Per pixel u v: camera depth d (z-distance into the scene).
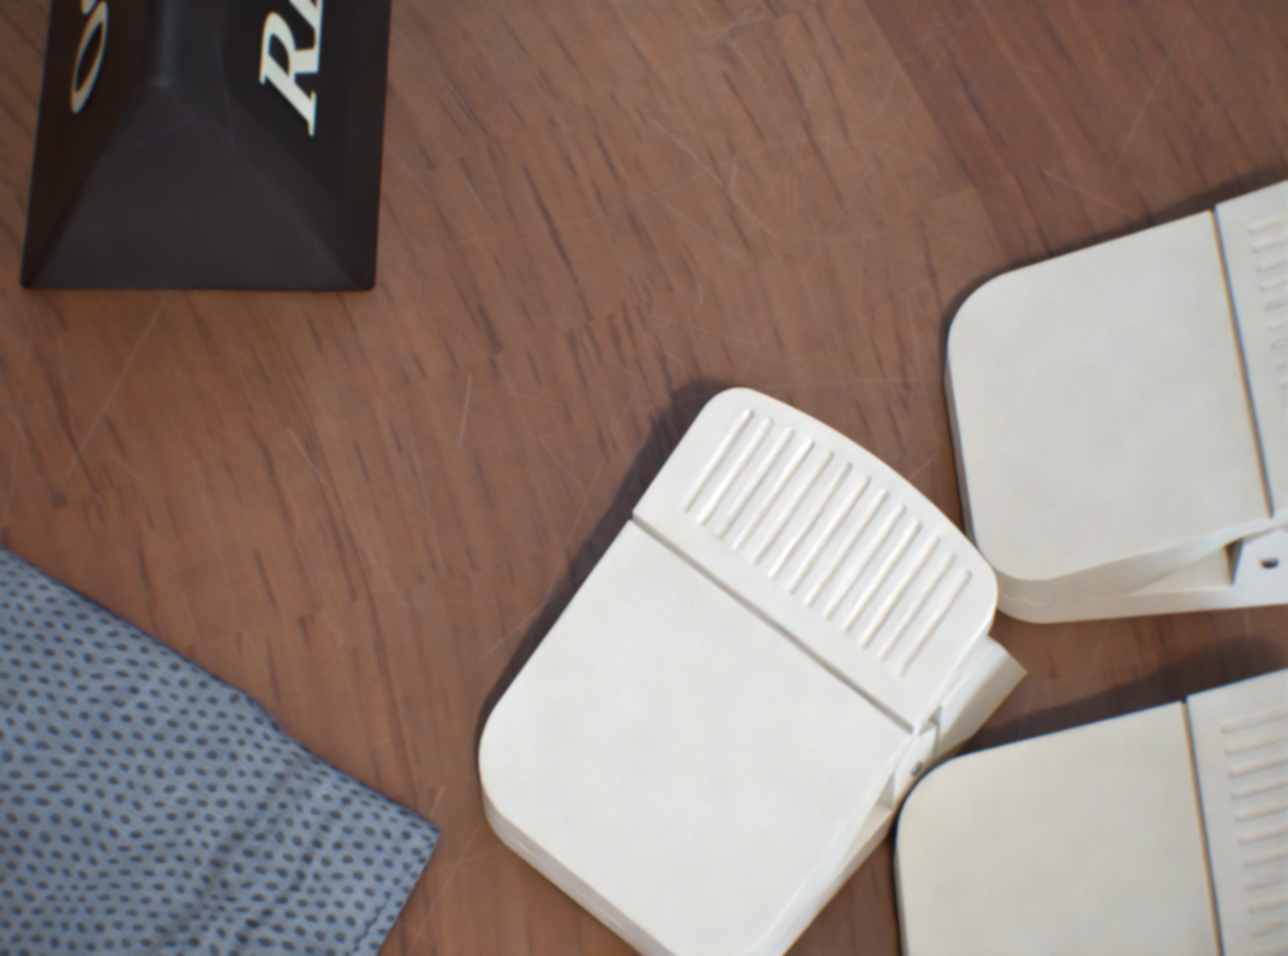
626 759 0.461
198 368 0.505
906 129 0.523
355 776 0.475
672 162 0.520
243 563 0.490
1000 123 0.523
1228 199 0.517
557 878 0.465
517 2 0.534
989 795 0.459
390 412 0.501
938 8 0.533
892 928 0.465
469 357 0.505
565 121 0.524
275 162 0.492
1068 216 0.516
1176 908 0.443
